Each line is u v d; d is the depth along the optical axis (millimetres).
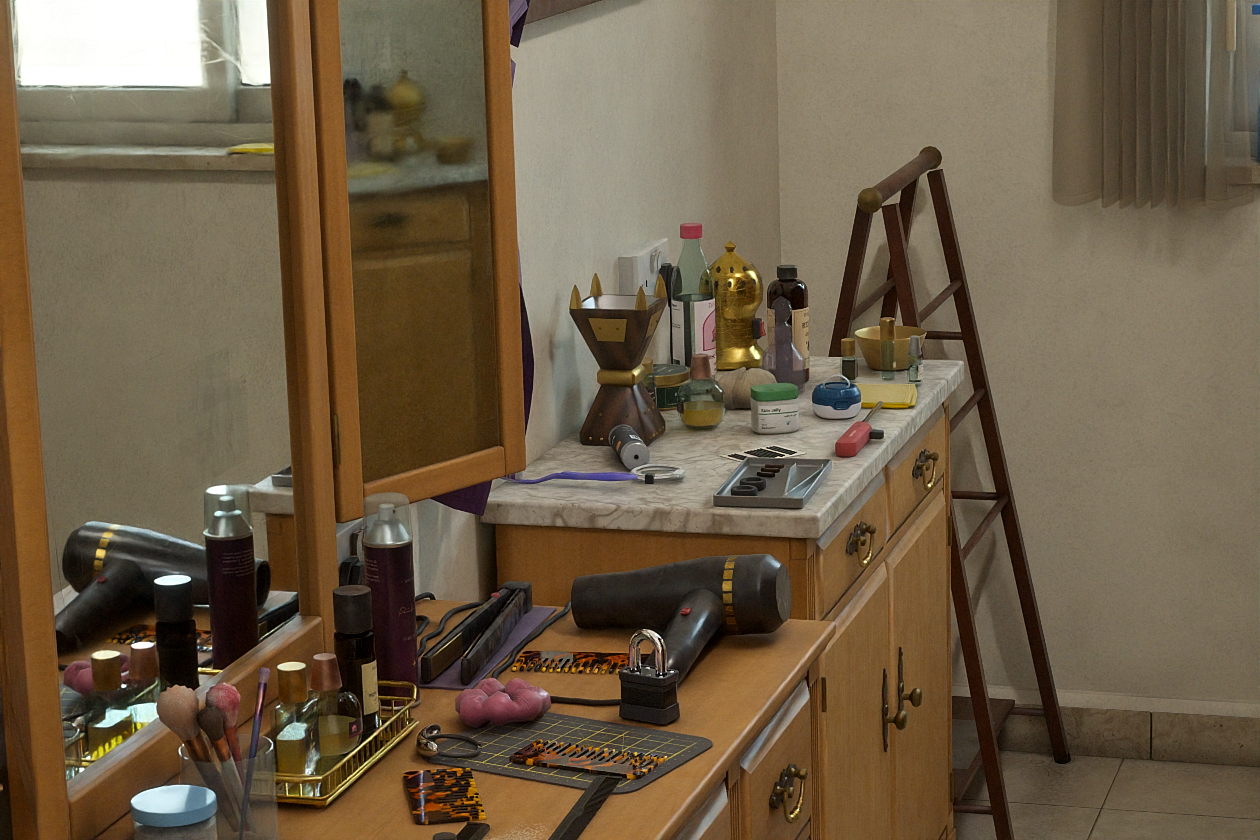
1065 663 5270
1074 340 5146
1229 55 5048
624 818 2826
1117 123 5048
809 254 5243
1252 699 5191
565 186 4132
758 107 5082
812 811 3424
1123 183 5066
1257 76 5088
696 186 4743
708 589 3329
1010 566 5261
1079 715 5264
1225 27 5040
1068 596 5243
